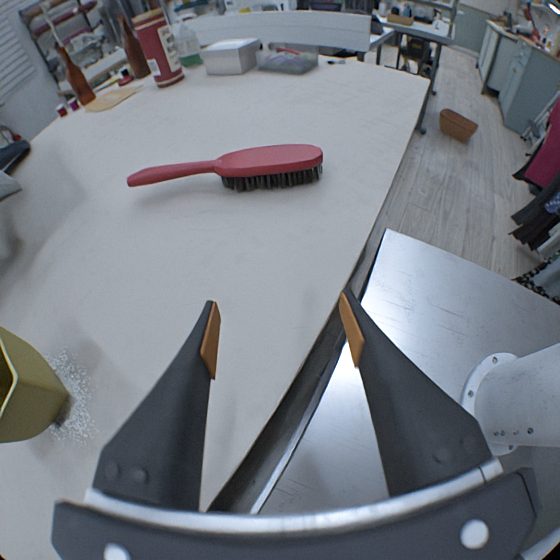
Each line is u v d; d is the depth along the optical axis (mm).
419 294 295
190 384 73
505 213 1215
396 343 272
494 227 1178
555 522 103
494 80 1790
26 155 569
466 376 239
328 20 781
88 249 305
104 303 261
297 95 429
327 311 231
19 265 318
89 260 295
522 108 1410
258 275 256
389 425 59
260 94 446
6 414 125
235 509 739
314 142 347
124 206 333
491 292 280
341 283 242
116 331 244
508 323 257
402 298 296
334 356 864
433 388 60
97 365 227
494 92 2069
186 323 240
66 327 252
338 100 407
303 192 301
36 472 166
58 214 358
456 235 1184
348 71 481
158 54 468
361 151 329
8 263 327
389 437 58
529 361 159
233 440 187
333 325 1056
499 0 1672
